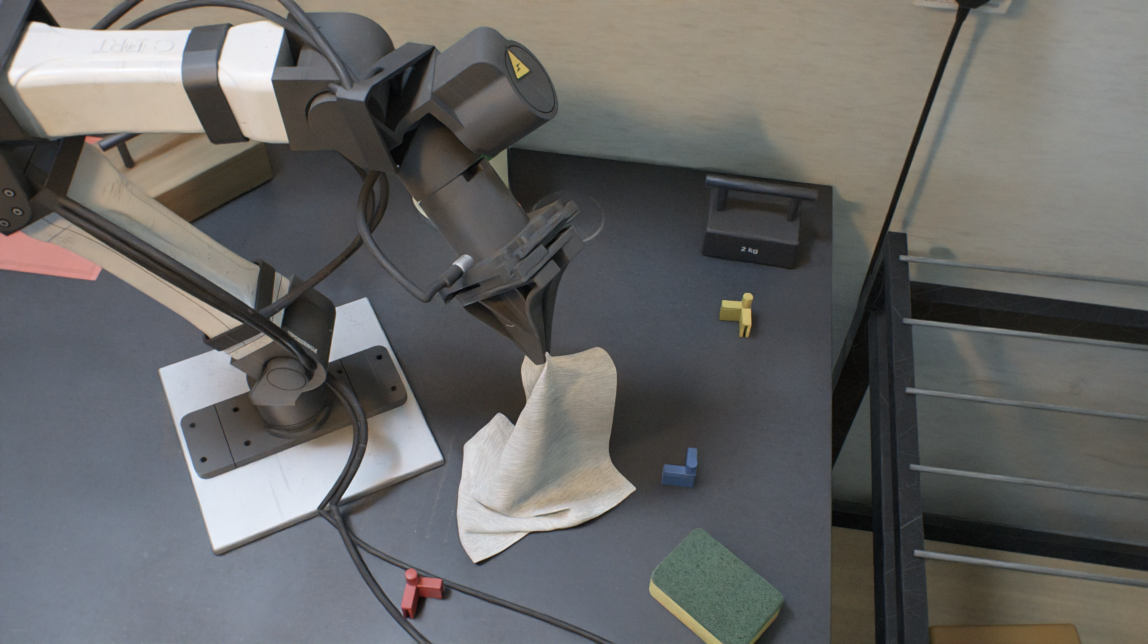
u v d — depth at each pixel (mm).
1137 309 1183
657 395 1003
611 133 1184
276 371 848
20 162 683
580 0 1050
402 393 975
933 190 1178
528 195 1163
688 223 1141
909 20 1011
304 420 934
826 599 880
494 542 903
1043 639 1373
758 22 1039
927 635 827
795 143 1154
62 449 955
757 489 943
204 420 953
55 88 635
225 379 993
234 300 732
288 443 942
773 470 955
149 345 1028
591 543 908
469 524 897
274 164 1186
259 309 809
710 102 1127
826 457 965
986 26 1003
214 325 823
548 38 1093
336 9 1105
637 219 1144
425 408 989
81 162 728
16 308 1053
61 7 1160
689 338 1046
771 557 903
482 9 1077
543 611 869
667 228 1136
